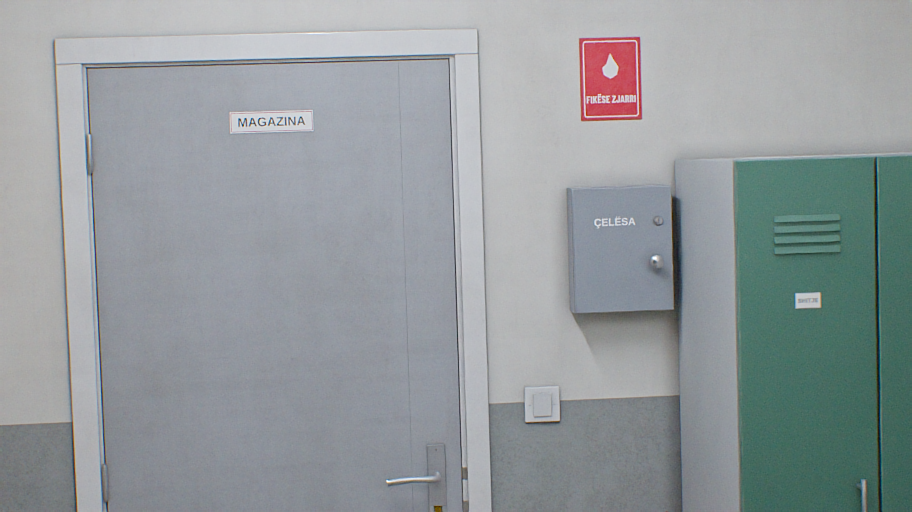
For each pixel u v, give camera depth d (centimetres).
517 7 364.3
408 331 367.0
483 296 366.8
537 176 367.3
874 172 318.1
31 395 360.6
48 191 358.0
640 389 372.6
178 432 364.0
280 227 363.0
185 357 363.0
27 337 359.7
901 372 319.2
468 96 363.5
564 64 366.1
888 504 320.8
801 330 316.9
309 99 361.6
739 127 370.6
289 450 366.5
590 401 371.8
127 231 360.0
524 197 367.3
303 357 365.3
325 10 360.6
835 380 318.1
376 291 365.8
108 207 359.3
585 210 359.7
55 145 357.4
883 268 317.5
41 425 361.2
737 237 314.7
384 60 365.1
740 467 318.7
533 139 366.6
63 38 356.1
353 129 362.9
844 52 371.6
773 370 316.9
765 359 316.6
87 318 359.4
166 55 357.1
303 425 366.4
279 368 365.0
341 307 365.3
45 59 356.0
